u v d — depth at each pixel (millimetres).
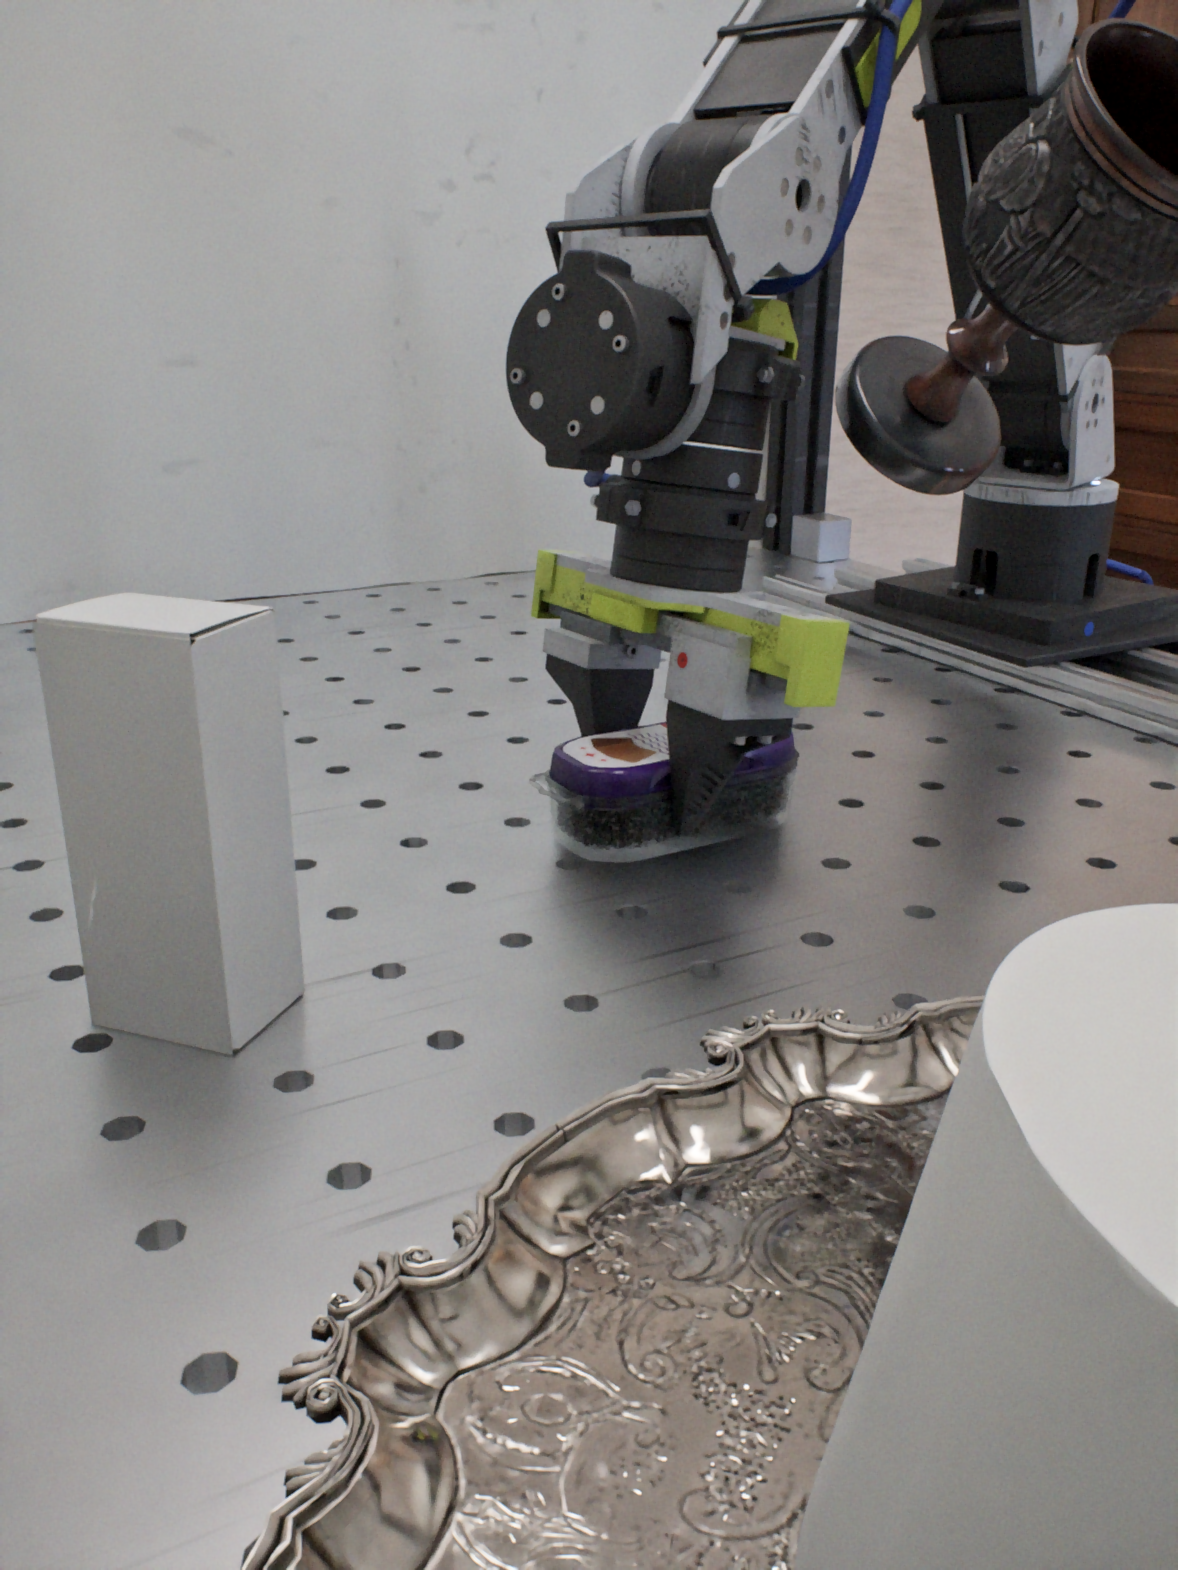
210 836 392
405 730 721
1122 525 3216
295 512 1008
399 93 947
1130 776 662
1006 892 535
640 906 520
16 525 920
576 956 482
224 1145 376
